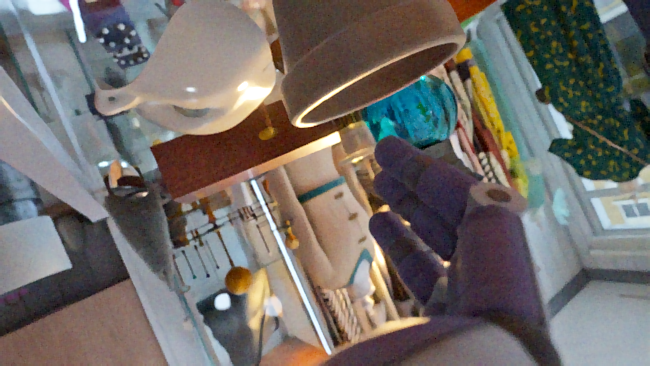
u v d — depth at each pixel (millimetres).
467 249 90
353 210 1317
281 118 495
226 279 757
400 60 253
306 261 1225
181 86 249
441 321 61
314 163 1298
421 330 57
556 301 2887
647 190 2543
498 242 86
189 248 1442
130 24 596
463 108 2139
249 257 1530
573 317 2678
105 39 606
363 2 170
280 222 2114
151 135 1467
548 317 71
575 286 2998
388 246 153
